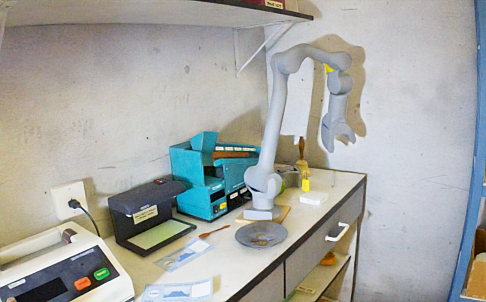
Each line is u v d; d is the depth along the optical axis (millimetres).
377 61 1232
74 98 838
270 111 985
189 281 720
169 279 729
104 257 640
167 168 1127
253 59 1457
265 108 1562
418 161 1214
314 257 988
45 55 756
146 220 947
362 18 1225
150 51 1025
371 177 1351
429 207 1218
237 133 1413
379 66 1231
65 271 576
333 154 1437
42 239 676
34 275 537
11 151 710
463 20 992
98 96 897
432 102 1135
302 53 970
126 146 989
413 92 1172
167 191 917
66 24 790
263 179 957
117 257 827
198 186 996
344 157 1408
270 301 800
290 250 845
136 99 1003
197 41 1182
